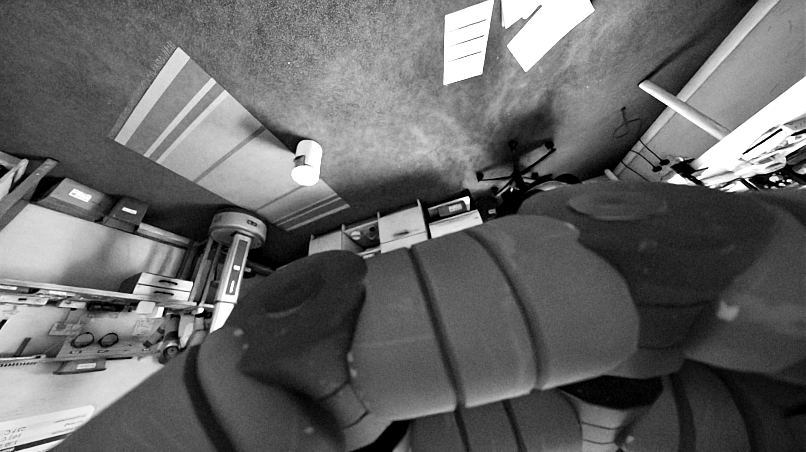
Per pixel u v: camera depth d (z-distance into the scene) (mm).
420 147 1439
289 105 1104
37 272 1339
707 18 824
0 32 708
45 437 1194
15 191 1068
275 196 1788
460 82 1055
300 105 1111
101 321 1557
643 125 1338
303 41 855
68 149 1181
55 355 1317
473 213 1755
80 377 1387
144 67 869
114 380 1530
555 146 1482
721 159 697
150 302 1518
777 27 754
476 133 1354
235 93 1017
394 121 1246
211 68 907
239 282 1674
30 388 1198
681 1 774
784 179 725
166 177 1473
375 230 2256
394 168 1609
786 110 519
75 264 1509
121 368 1584
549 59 965
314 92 1055
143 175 1432
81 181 1418
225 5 728
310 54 901
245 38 824
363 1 756
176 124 1122
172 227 2089
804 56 716
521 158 1579
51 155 1204
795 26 715
